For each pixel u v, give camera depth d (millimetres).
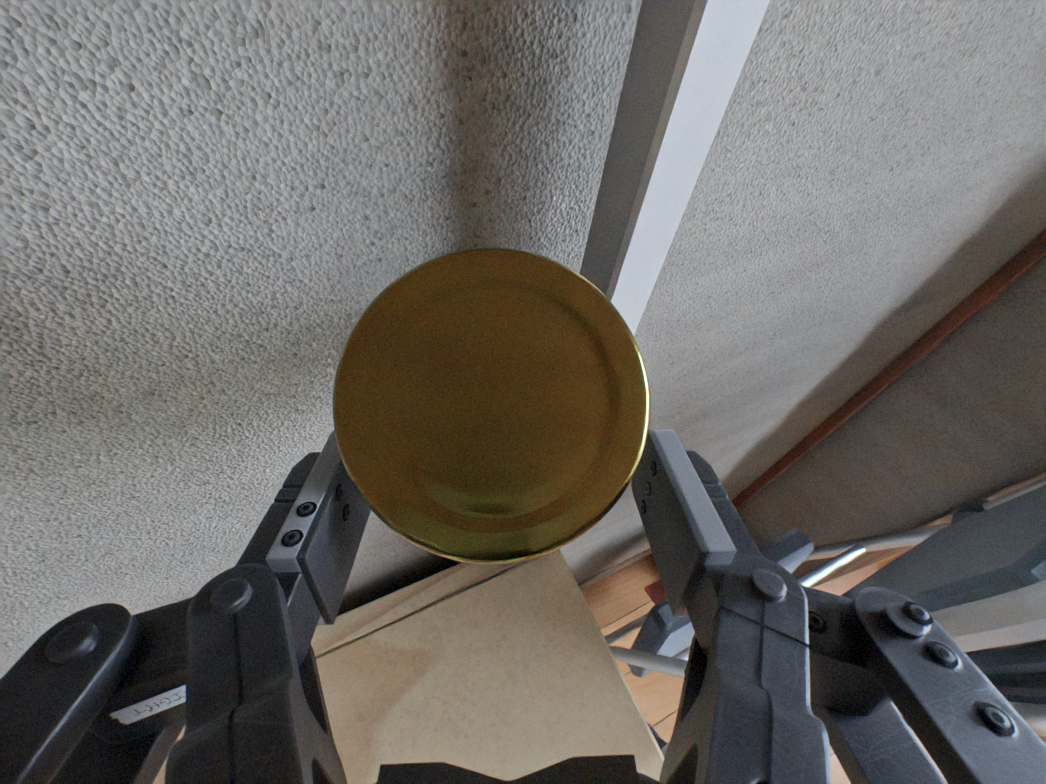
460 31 120
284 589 72
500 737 344
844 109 207
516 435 87
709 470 98
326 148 127
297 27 105
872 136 232
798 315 374
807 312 377
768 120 192
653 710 940
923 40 196
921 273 427
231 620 63
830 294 369
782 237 269
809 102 194
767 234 260
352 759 328
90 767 63
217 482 216
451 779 50
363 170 136
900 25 184
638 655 649
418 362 85
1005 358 569
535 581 420
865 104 211
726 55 111
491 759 335
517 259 88
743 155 202
